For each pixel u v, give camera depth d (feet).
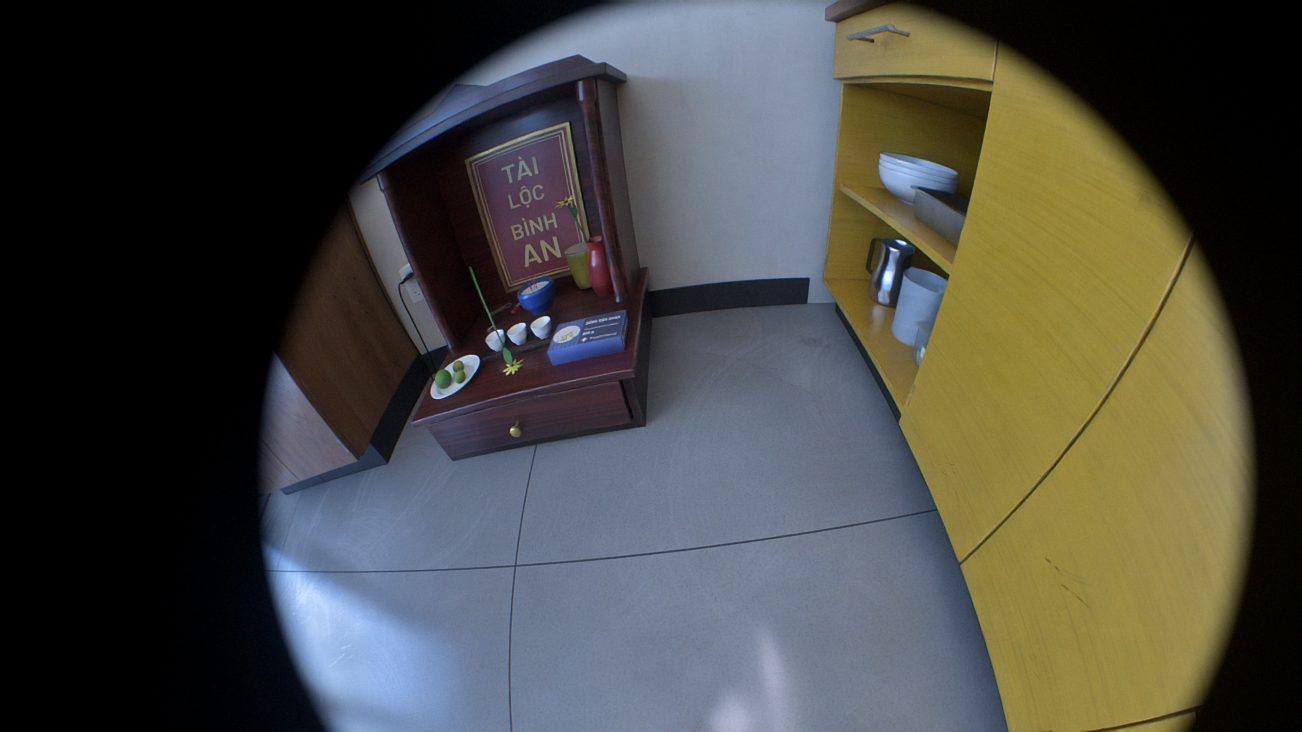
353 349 1.839
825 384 2.842
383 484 2.284
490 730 1.397
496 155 1.650
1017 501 1.208
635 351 2.206
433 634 1.657
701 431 2.563
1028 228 0.836
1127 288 0.557
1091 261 0.646
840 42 1.288
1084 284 0.703
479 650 1.653
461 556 1.979
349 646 1.451
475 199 1.877
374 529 2.028
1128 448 0.679
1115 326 0.641
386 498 2.204
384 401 2.353
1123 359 0.643
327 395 1.578
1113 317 0.638
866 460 2.437
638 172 2.220
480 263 2.377
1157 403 0.557
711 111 1.893
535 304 2.431
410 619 1.681
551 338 2.251
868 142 2.048
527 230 2.286
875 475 2.370
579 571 1.982
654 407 2.695
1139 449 0.640
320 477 2.198
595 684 1.632
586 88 1.130
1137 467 0.653
